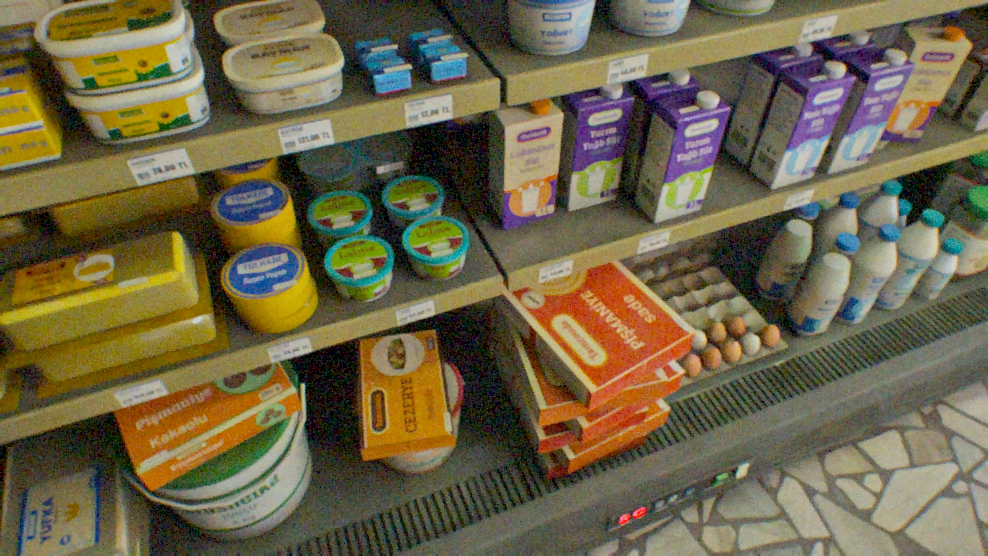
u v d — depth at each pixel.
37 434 1.250
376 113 0.720
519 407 1.252
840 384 1.266
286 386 0.961
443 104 0.745
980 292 1.530
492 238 1.026
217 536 1.090
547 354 1.045
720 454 1.168
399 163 1.090
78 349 0.783
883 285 1.445
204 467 0.926
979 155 1.557
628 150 1.064
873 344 1.419
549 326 1.050
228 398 0.946
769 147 1.090
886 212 1.420
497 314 1.205
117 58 0.609
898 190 1.392
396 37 0.836
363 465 1.207
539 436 1.085
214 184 1.120
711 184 1.125
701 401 1.319
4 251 1.001
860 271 1.349
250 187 0.966
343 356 1.383
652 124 0.977
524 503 1.160
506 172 0.958
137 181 0.667
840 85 1.001
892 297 1.448
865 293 1.378
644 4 0.807
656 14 0.815
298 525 1.127
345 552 1.097
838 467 1.532
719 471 1.175
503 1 0.915
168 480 0.905
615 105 0.954
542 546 1.091
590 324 1.053
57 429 1.248
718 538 1.414
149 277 0.778
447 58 0.740
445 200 1.092
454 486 1.181
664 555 1.388
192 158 0.673
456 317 1.461
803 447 1.282
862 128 1.092
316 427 1.263
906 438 1.588
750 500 1.475
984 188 1.468
